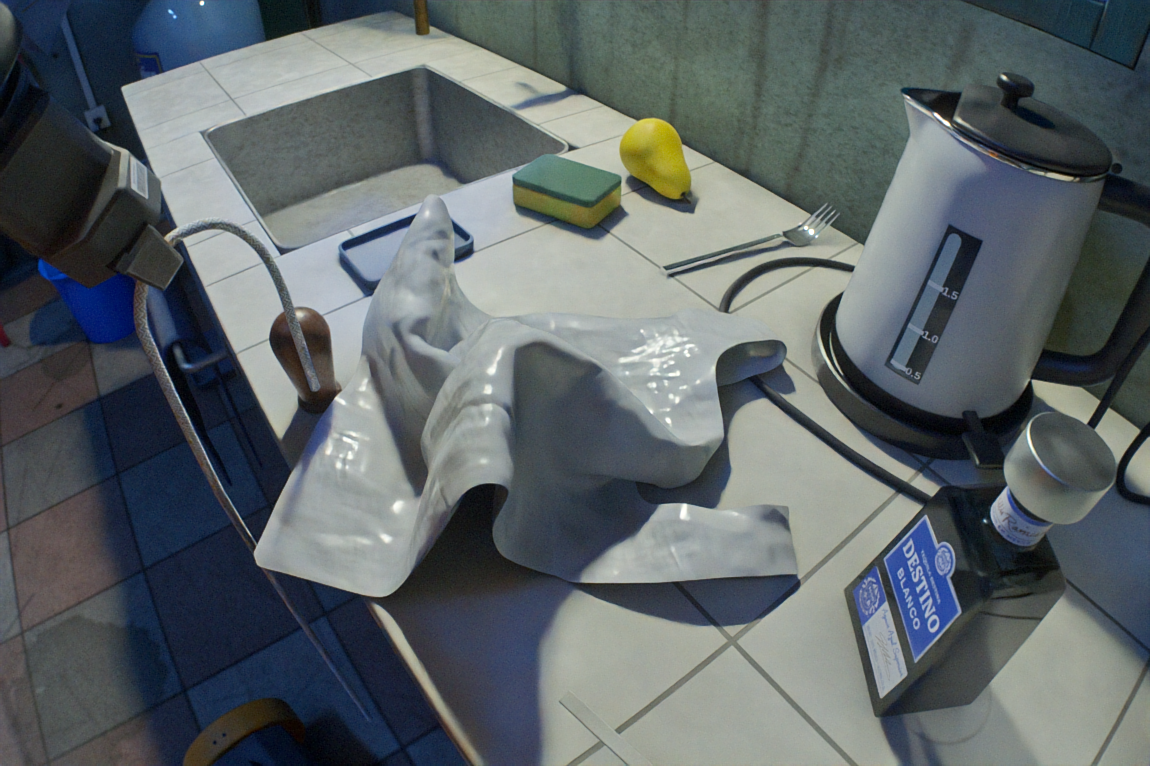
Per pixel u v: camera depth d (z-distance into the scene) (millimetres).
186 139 825
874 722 317
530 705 330
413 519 404
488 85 920
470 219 657
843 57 562
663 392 464
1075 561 379
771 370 507
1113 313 452
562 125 817
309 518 397
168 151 801
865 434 461
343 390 481
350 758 999
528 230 642
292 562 379
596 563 385
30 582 1184
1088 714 306
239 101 914
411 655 348
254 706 888
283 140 929
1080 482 208
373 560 387
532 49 947
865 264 450
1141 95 369
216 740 828
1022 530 239
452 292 500
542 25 901
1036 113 348
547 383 388
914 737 309
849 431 463
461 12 1057
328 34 1141
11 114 196
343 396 475
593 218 637
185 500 1358
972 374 404
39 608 1144
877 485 429
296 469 423
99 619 1142
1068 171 314
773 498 423
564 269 597
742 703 329
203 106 910
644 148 666
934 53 489
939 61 489
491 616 366
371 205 997
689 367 468
